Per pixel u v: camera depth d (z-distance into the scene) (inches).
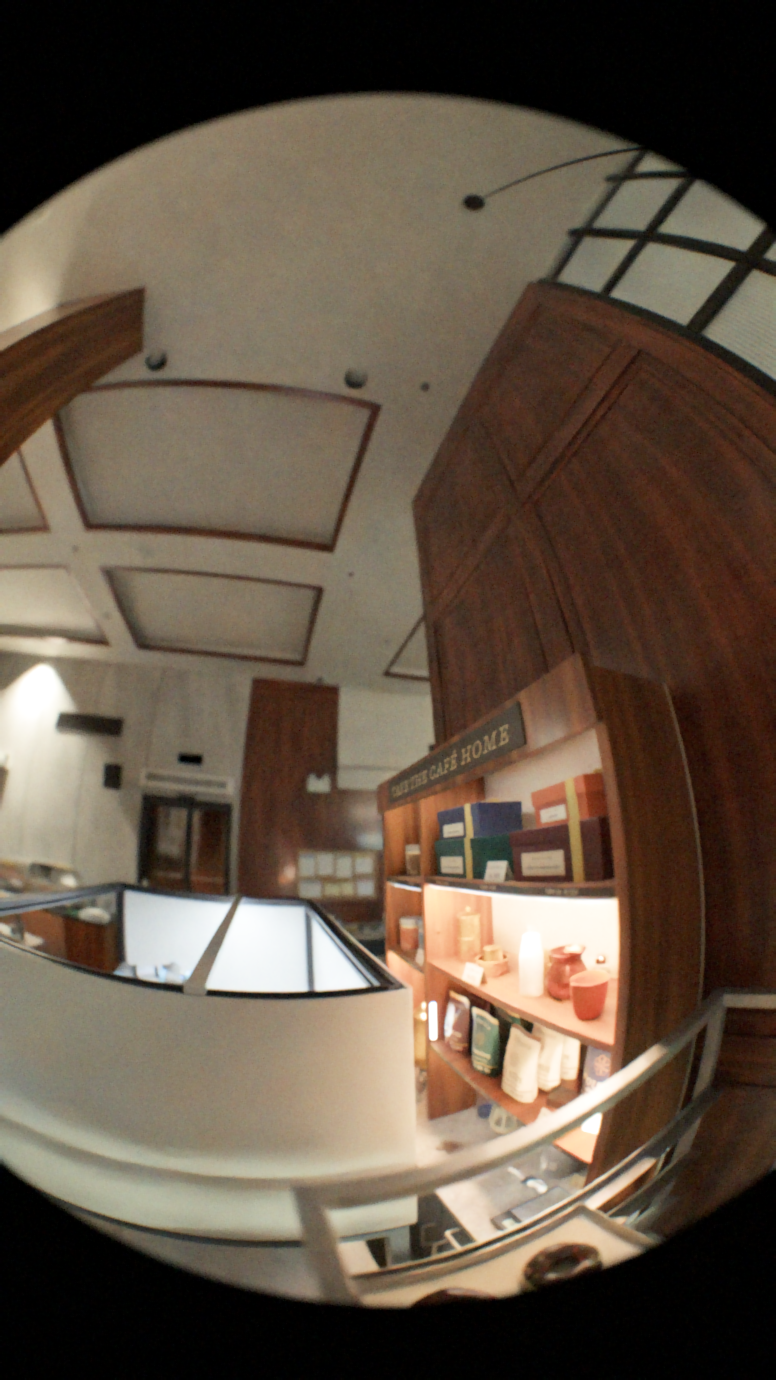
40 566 92.15
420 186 17.55
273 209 20.09
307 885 157.54
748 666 17.31
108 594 116.50
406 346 53.15
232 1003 15.82
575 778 23.13
